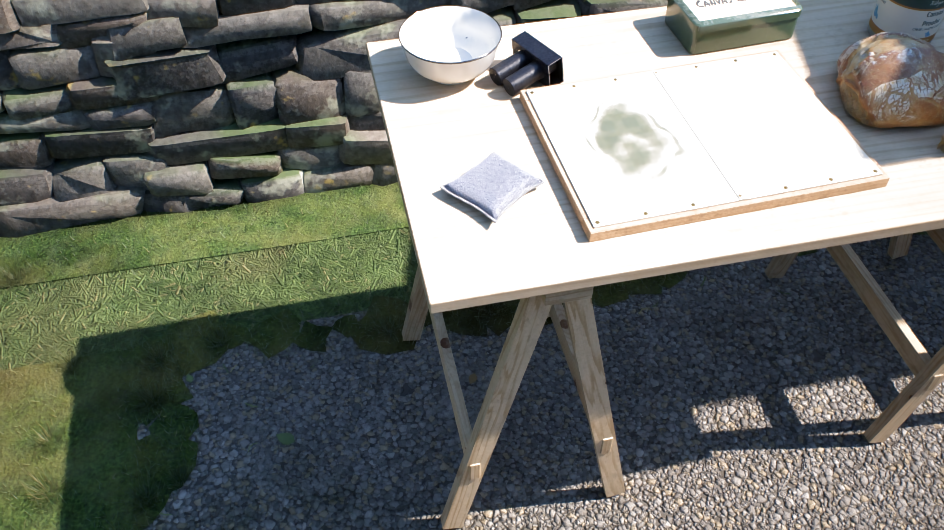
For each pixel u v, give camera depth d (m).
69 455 1.855
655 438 1.884
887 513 1.767
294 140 2.294
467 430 1.619
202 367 2.010
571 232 1.223
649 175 1.274
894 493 1.797
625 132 1.342
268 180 2.351
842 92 1.408
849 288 2.176
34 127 2.135
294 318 2.108
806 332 2.082
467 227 1.230
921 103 1.329
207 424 1.909
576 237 1.217
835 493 1.797
